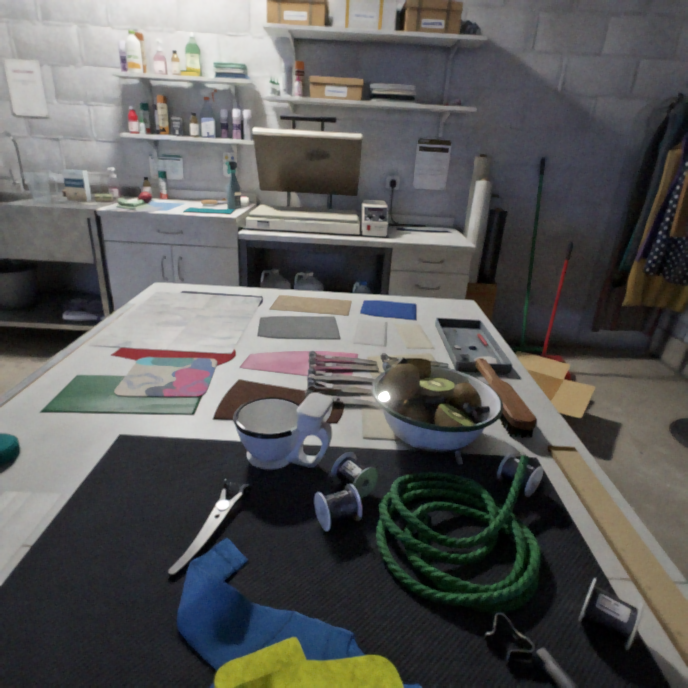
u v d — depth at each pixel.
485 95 2.857
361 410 0.802
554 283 3.313
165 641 0.422
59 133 2.993
